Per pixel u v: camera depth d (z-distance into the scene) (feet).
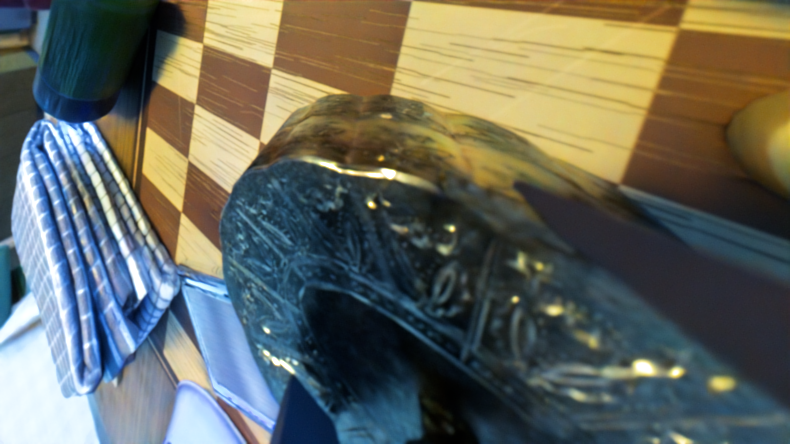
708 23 0.180
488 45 0.251
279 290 0.221
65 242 0.560
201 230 0.522
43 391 2.317
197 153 0.527
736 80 0.174
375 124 0.239
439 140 0.210
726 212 0.176
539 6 0.229
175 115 0.573
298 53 0.380
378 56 0.312
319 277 0.198
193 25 0.530
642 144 0.197
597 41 0.210
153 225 0.635
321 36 0.357
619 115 0.203
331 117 0.273
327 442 0.180
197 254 0.530
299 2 0.378
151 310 0.548
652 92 0.194
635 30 0.198
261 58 0.422
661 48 0.191
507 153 0.197
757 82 0.169
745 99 0.172
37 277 0.679
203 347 0.484
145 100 0.652
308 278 0.204
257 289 0.236
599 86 0.209
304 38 0.374
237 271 0.251
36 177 0.653
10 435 2.110
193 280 0.501
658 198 0.193
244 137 0.447
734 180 0.174
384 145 0.202
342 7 0.339
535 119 0.232
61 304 0.486
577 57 0.216
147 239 0.605
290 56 0.388
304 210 0.205
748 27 0.171
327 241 0.193
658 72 0.193
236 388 0.431
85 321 0.471
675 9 0.188
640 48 0.197
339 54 0.342
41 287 0.671
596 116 0.210
